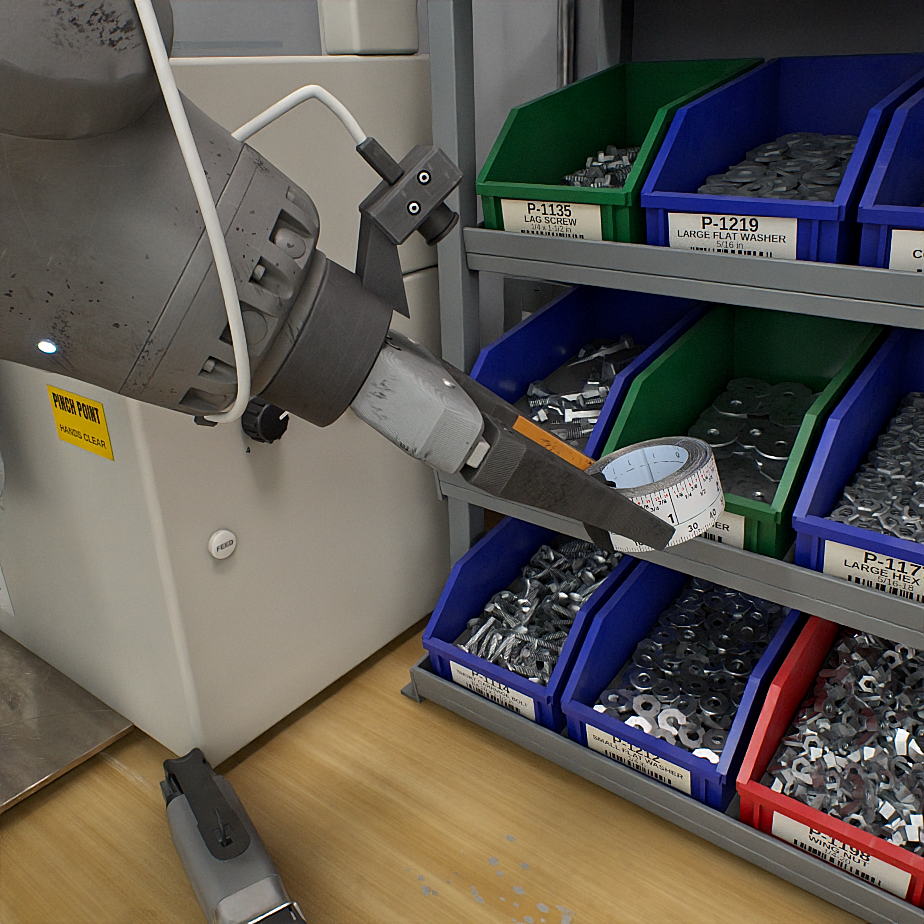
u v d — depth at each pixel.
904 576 0.430
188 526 0.514
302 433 0.569
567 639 0.567
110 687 0.620
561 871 0.513
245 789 0.580
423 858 0.525
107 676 0.617
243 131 0.308
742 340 0.628
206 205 0.262
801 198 0.464
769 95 0.579
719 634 0.606
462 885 0.507
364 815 0.556
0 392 0.565
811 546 0.456
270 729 0.632
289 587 0.593
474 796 0.568
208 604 0.540
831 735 0.511
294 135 0.509
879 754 0.497
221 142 0.296
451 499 0.651
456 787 0.576
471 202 0.564
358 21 0.527
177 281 0.279
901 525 0.457
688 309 0.642
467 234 0.562
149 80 0.256
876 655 0.555
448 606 0.626
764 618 0.614
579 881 0.507
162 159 0.275
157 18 0.260
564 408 0.595
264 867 0.473
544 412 0.597
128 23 0.247
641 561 0.604
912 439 0.521
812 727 0.518
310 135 0.518
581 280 0.526
